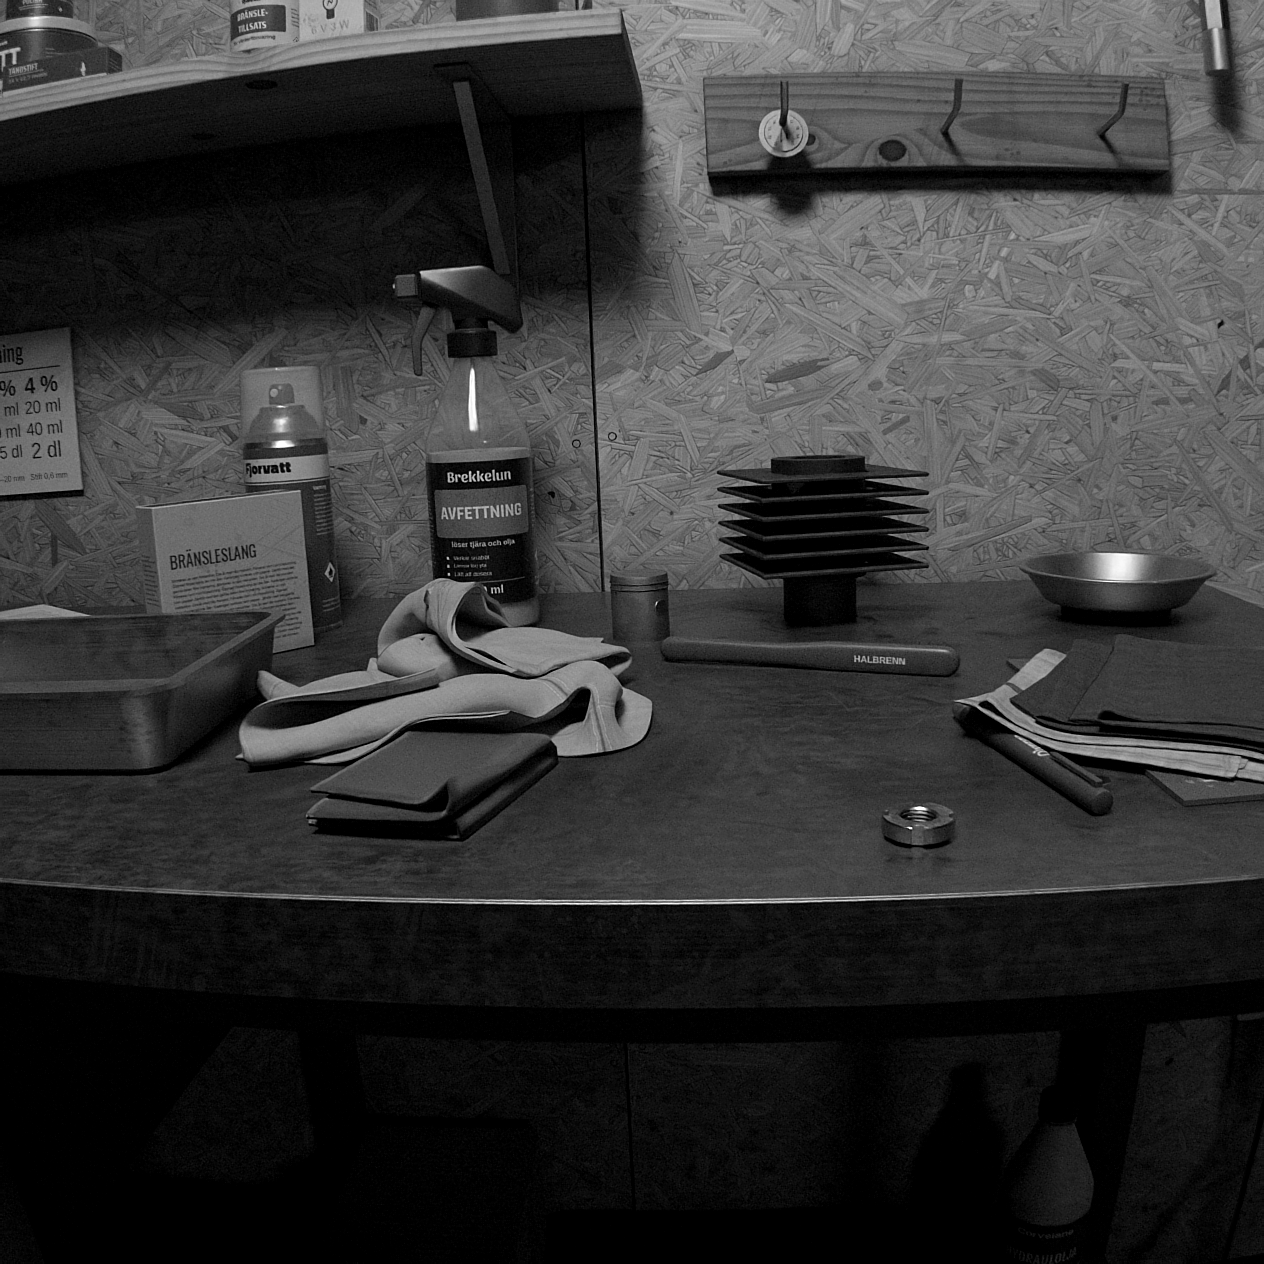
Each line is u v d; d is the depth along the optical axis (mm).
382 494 952
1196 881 340
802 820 420
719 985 359
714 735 532
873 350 896
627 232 894
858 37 848
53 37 769
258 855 403
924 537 921
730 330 902
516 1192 925
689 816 430
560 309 911
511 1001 366
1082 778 415
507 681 553
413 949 366
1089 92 820
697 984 360
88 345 949
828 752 498
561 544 947
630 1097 1043
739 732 535
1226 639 669
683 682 635
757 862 383
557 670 579
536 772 478
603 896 362
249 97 753
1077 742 464
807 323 896
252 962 373
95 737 491
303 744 506
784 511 758
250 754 496
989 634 719
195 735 536
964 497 912
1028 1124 1017
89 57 719
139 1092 672
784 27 852
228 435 953
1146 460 892
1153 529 902
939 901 347
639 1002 363
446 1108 1064
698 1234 1011
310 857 401
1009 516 911
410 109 830
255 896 368
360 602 947
